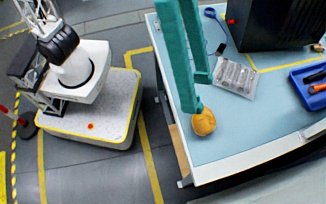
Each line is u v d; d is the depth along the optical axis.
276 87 0.677
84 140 1.204
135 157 1.315
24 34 1.959
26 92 0.927
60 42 0.711
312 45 0.767
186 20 0.388
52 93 0.918
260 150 0.569
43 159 1.288
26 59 0.822
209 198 0.885
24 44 0.874
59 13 0.863
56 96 0.943
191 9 0.362
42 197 1.148
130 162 1.297
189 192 1.197
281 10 0.564
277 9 0.561
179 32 0.314
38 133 1.387
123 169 1.273
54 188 1.188
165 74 0.707
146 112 1.480
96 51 1.025
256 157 0.559
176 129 1.206
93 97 0.952
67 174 1.243
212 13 0.876
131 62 1.712
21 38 1.928
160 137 1.385
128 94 1.234
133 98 1.221
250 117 0.622
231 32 0.795
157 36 0.800
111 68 1.336
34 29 0.662
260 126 0.605
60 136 1.269
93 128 1.122
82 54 0.870
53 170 1.252
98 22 1.987
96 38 1.870
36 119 1.147
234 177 1.235
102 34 1.895
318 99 0.645
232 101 0.652
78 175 1.244
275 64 0.730
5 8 2.314
